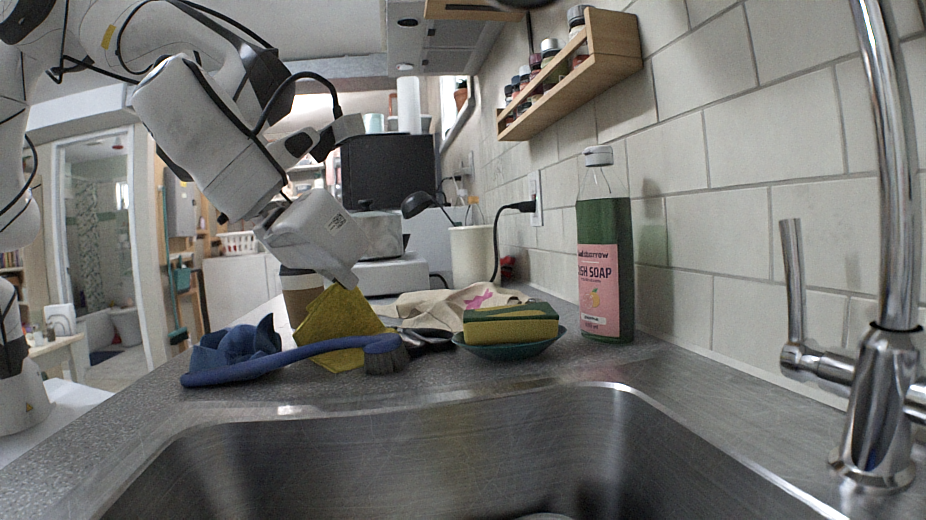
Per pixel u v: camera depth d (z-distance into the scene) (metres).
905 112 0.131
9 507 0.125
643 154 0.478
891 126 0.136
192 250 3.430
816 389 0.254
